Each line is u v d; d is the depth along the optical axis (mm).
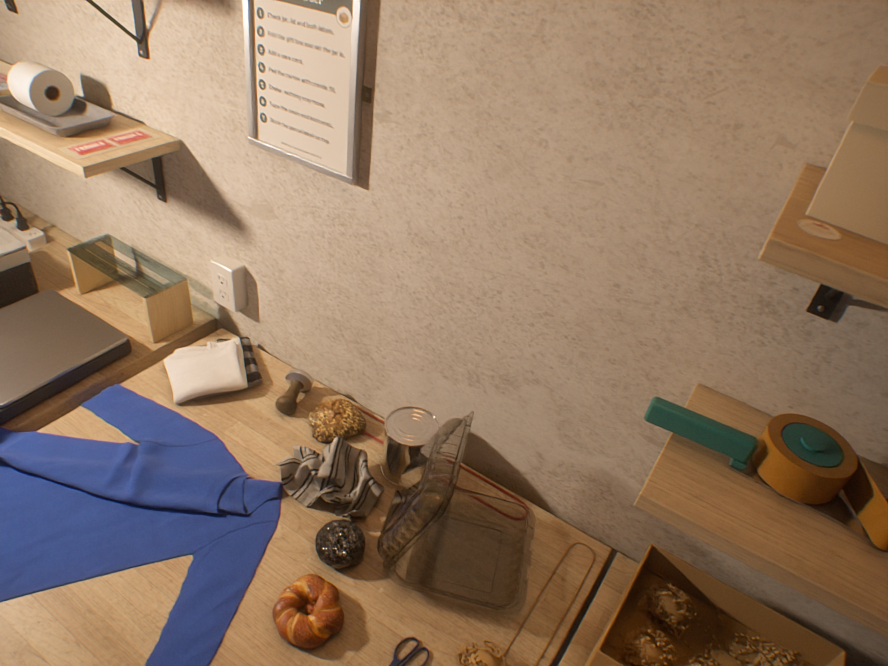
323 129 1053
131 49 1242
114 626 909
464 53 865
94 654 873
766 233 762
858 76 636
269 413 1297
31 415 1211
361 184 1079
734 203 766
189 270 1503
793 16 642
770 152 717
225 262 1368
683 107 746
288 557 1041
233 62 1108
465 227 1002
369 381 1327
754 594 1032
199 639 911
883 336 741
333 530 1047
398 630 964
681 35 710
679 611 913
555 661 1441
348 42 945
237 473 1154
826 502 738
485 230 984
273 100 1084
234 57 1101
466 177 958
